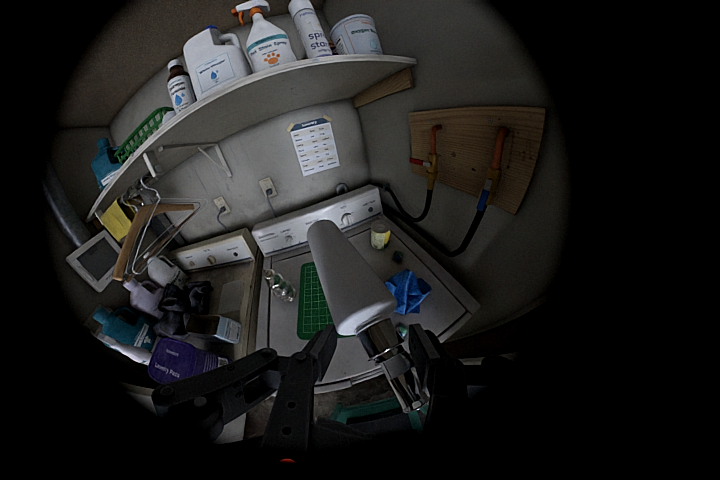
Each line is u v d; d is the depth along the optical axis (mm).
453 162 230
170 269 476
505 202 114
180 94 189
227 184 657
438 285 246
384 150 542
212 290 460
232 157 607
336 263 107
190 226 715
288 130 603
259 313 353
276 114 529
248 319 344
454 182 243
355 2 191
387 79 313
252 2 124
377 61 202
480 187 170
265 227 598
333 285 90
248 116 403
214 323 296
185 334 226
